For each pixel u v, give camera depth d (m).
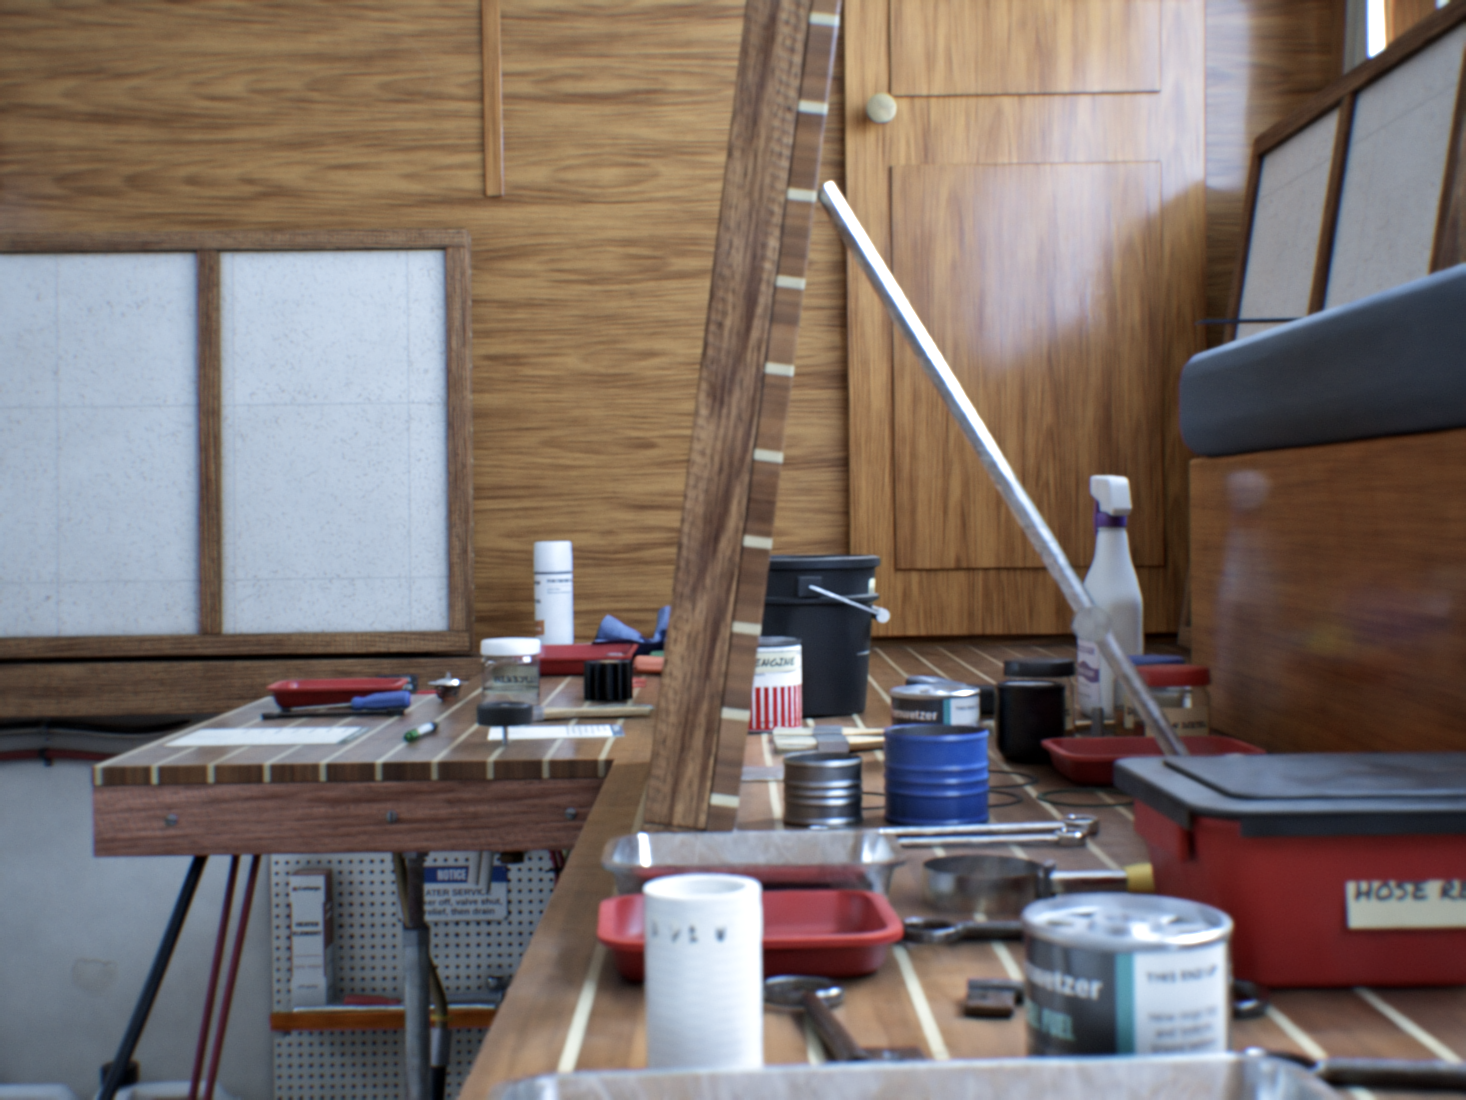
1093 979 0.732
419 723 2.144
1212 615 1.968
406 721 2.167
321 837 1.813
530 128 3.241
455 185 3.243
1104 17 3.193
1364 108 2.516
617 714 2.170
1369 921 0.904
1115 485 2.071
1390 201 2.354
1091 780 1.588
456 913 3.252
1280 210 2.852
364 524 3.145
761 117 1.150
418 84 3.240
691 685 1.158
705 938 0.726
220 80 3.240
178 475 3.149
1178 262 3.209
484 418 3.252
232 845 1.813
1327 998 0.901
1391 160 2.374
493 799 1.812
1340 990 0.915
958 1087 0.699
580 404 3.251
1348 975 0.914
